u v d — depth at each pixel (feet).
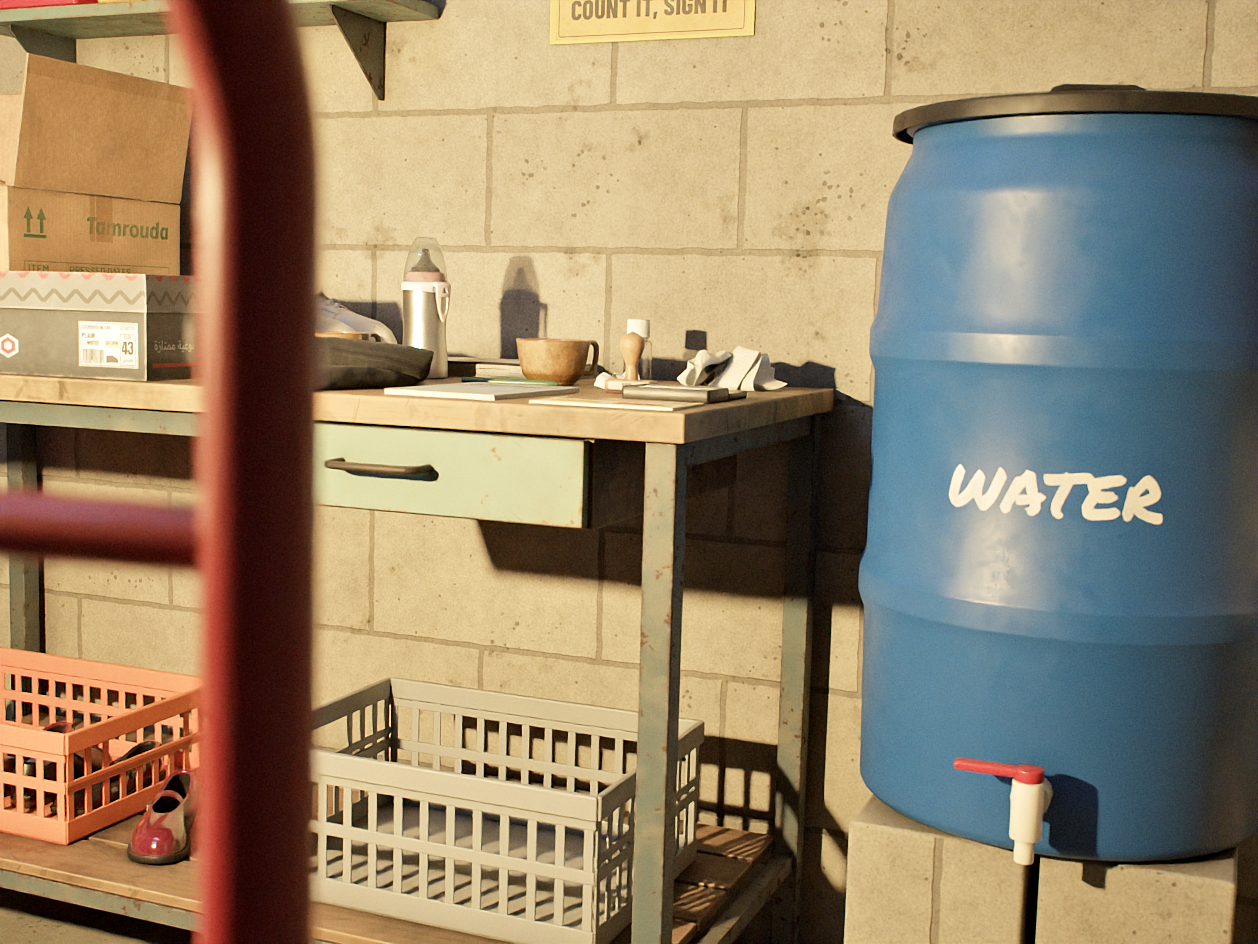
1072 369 4.933
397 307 7.837
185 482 8.480
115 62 8.395
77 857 6.654
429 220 7.715
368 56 7.583
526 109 7.444
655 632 5.263
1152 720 5.049
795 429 6.603
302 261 0.990
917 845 5.433
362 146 7.828
